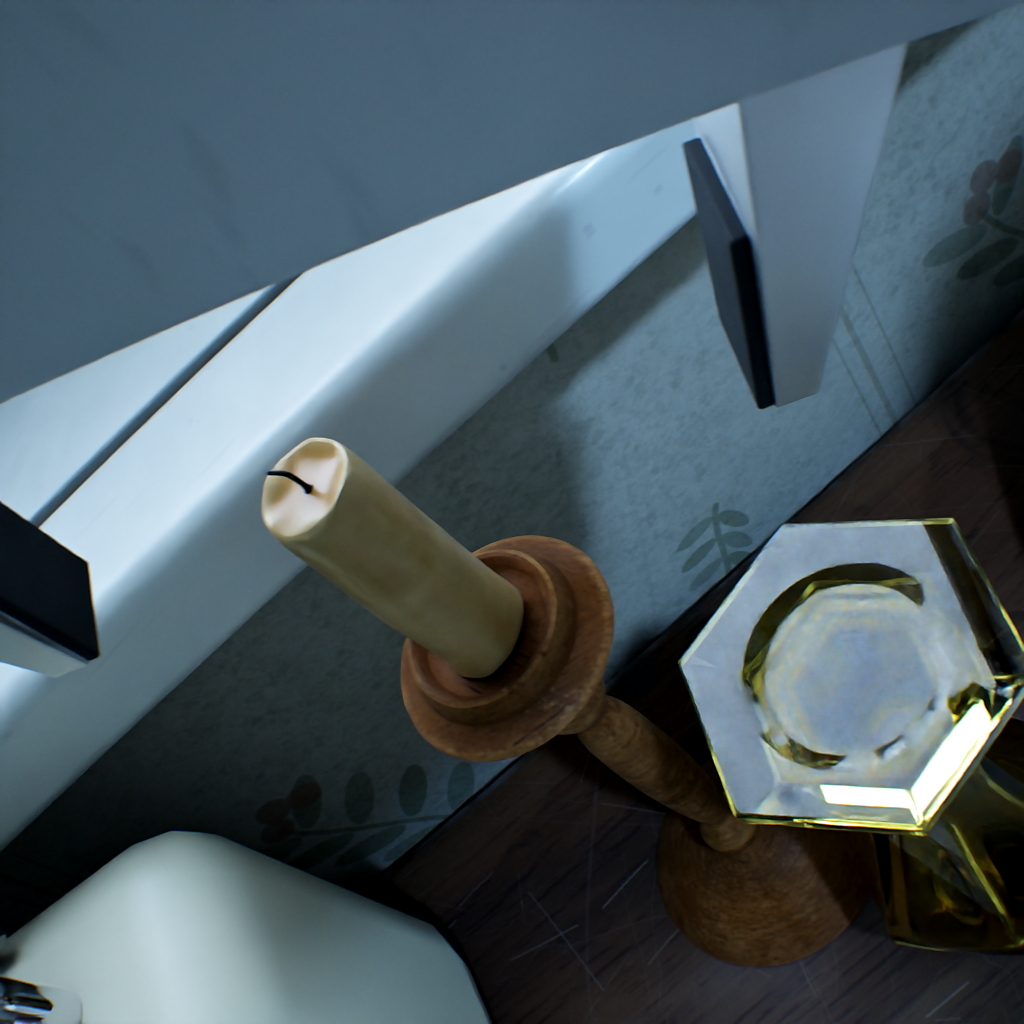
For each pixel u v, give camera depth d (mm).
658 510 347
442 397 234
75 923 238
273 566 239
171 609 234
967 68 301
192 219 59
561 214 222
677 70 59
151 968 223
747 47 59
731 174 108
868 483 344
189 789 325
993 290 360
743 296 119
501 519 319
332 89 54
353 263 238
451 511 309
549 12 54
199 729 313
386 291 229
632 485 335
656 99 60
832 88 92
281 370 233
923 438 342
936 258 339
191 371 252
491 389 239
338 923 263
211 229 60
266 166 57
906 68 291
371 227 63
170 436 241
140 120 53
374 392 226
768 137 95
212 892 235
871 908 289
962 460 333
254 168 57
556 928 327
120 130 53
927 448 340
